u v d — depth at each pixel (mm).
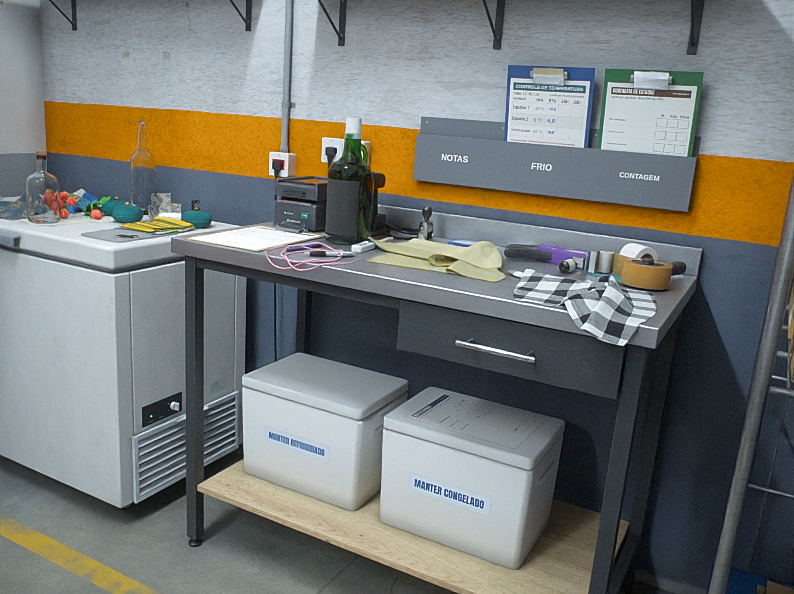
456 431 1772
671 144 1767
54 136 2882
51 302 2081
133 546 2057
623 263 1643
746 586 1793
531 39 1908
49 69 2824
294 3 2234
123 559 1995
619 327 1323
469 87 2015
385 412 1985
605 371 1377
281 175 2326
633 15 1777
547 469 1788
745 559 1895
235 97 2412
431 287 1509
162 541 2090
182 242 1827
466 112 2033
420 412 1870
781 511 1829
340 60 2195
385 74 2131
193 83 2487
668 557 1995
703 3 1695
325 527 1862
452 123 2057
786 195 1691
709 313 1824
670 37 1747
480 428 1798
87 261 1965
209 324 2306
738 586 1791
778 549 1850
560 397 2059
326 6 2183
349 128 1855
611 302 1385
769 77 1662
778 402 1785
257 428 2045
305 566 2023
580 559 1799
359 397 1942
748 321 1783
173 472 2272
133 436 2098
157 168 2644
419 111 2102
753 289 1764
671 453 1937
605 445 2022
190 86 2496
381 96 2151
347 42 2172
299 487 2015
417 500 1829
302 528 1862
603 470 2038
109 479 2107
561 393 2056
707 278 1810
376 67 2141
